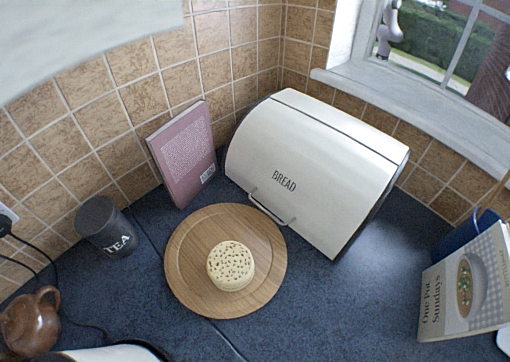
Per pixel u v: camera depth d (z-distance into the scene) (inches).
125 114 15.88
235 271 14.69
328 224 16.17
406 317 13.89
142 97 16.15
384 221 19.97
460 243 13.36
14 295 13.63
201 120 18.10
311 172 16.83
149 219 20.34
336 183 15.80
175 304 15.28
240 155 20.67
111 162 17.21
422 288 15.12
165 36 14.32
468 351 10.91
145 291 15.79
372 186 14.69
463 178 16.12
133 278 16.44
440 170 17.80
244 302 14.91
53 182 13.70
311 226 17.33
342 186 15.56
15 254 12.96
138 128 17.53
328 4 16.61
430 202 20.45
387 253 17.75
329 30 18.39
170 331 13.89
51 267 16.22
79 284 15.55
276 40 22.89
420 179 20.14
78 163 14.78
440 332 10.48
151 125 18.36
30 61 2.71
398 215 20.36
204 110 17.86
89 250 17.81
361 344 13.03
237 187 22.96
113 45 3.86
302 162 17.29
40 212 13.74
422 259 17.04
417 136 18.09
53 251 16.24
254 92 25.82
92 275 16.24
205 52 17.82
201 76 19.22
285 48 23.51
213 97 21.79
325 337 13.63
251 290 15.52
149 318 14.40
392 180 14.27
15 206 11.74
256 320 14.66
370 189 14.68
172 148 16.41
